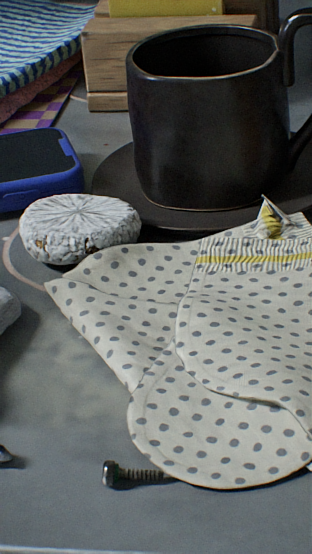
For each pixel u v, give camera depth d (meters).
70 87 0.915
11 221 0.762
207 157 0.730
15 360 0.641
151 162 0.743
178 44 0.779
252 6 0.875
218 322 0.629
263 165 0.739
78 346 0.647
